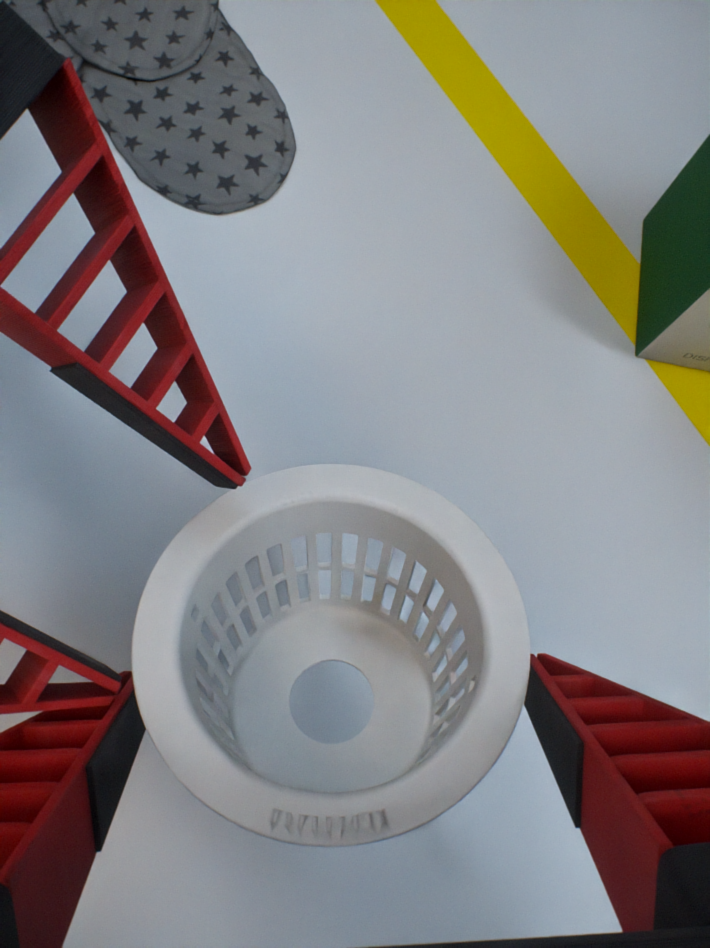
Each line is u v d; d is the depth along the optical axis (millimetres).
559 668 164
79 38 309
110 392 141
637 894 107
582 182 323
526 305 306
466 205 315
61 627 258
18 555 263
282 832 140
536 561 280
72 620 259
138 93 310
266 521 176
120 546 267
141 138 305
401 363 295
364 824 141
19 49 125
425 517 175
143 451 276
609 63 341
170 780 250
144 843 244
